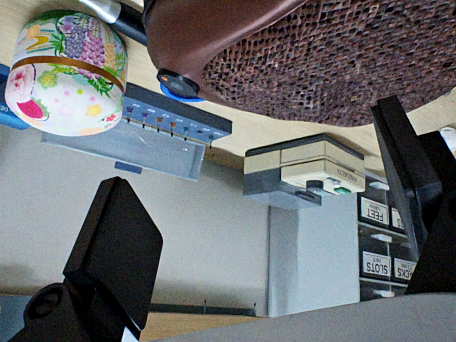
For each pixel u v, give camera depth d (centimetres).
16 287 48.3
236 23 22.6
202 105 50.1
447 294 7.0
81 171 55.5
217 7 23.2
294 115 29.2
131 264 13.6
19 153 50.9
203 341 7.9
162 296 60.2
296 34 21.1
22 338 11.5
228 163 69.9
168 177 64.2
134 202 14.8
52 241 51.7
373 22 19.2
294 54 22.1
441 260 8.3
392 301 7.3
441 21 18.9
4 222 48.6
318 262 67.5
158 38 26.8
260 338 7.5
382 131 11.5
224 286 67.7
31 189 51.1
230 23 22.8
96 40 33.8
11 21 36.6
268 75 24.0
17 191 50.0
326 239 67.5
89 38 33.5
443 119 50.1
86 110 33.4
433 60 21.7
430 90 24.7
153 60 28.7
